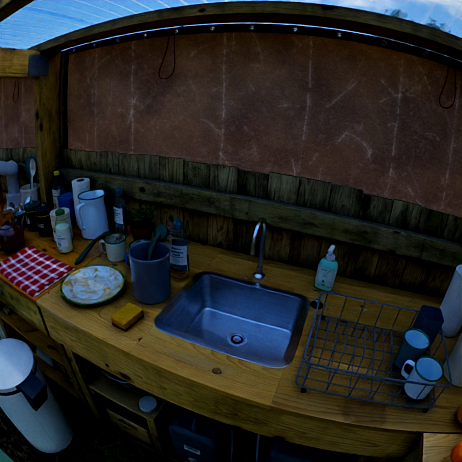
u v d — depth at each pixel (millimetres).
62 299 935
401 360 699
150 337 836
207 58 1076
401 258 1062
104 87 1286
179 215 1358
